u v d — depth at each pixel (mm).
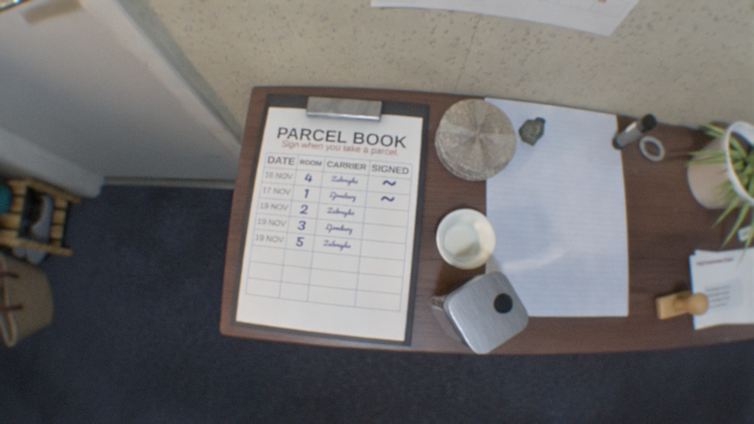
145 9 360
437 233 449
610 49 387
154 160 1135
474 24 385
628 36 357
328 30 413
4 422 1152
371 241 489
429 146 516
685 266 483
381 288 479
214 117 622
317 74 510
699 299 404
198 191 1335
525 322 328
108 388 1203
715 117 479
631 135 466
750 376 1177
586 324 471
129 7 348
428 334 472
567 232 493
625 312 472
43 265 1287
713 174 440
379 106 509
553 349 466
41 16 418
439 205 501
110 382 1208
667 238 491
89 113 779
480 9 357
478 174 491
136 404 1195
